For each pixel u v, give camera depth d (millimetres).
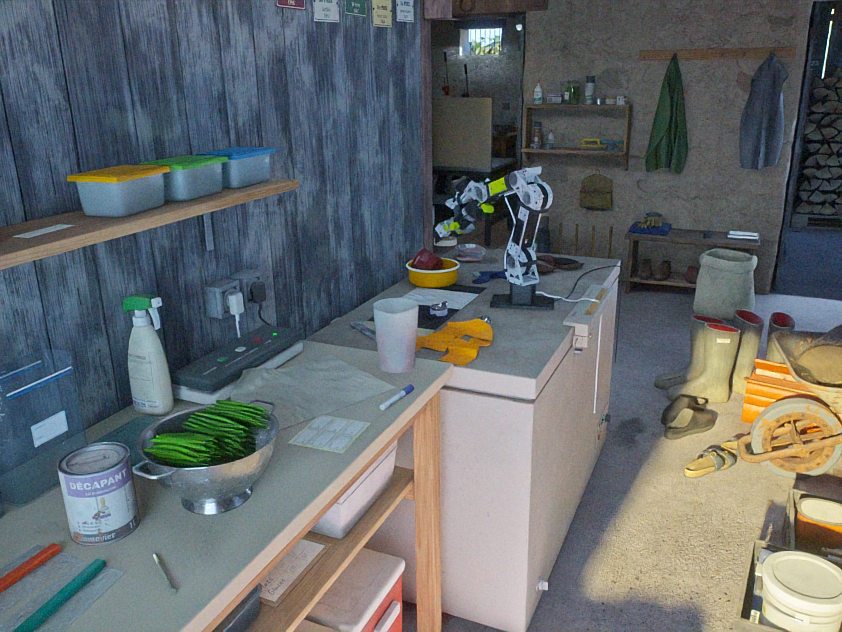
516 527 2032
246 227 1990
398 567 1996
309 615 1835
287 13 2046
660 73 5171
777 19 4787
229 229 1926
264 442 1346
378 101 2598
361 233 2599
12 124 1328
